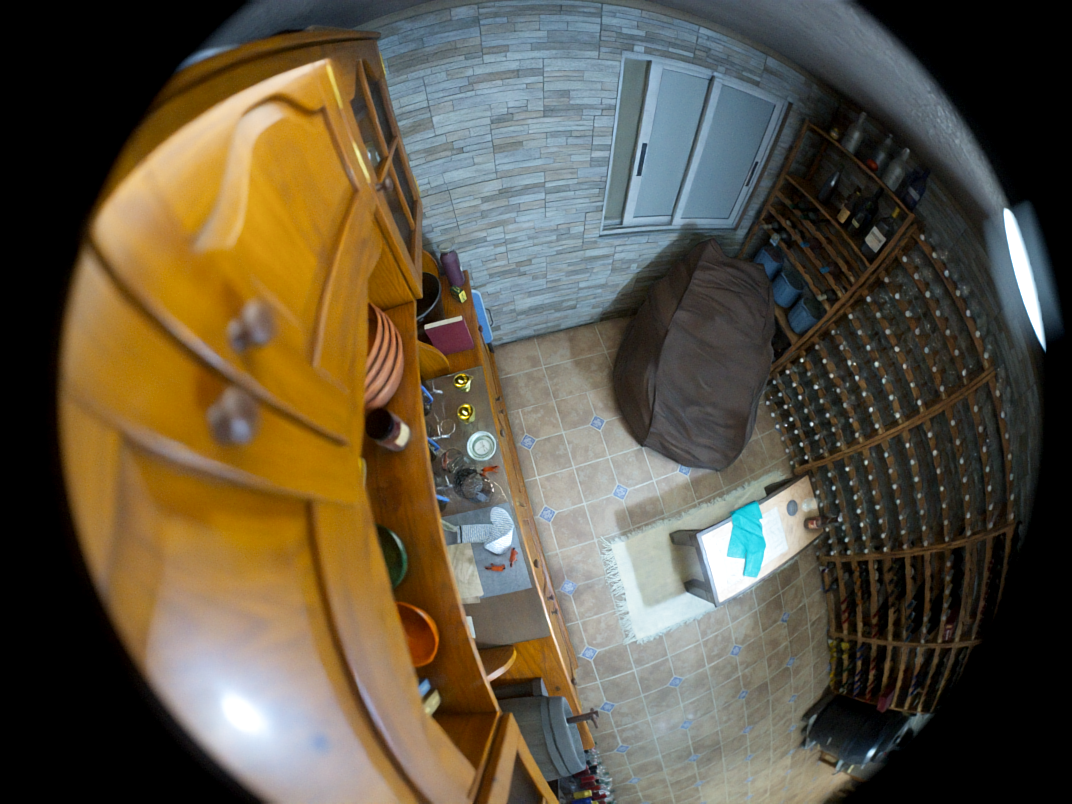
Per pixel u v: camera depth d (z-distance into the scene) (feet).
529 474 5.890
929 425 2.102
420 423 1.963
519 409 6.419
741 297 4.631
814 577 4.680
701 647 4.372
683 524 5.429
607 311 6.963
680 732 3.442
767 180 3.941
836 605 4.235
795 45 0.762
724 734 3.202
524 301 5.920
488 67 1.945
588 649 4.514
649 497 5.692
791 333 5.091
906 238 1.832
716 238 5.361
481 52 1.741
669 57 1.963
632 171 3.908
